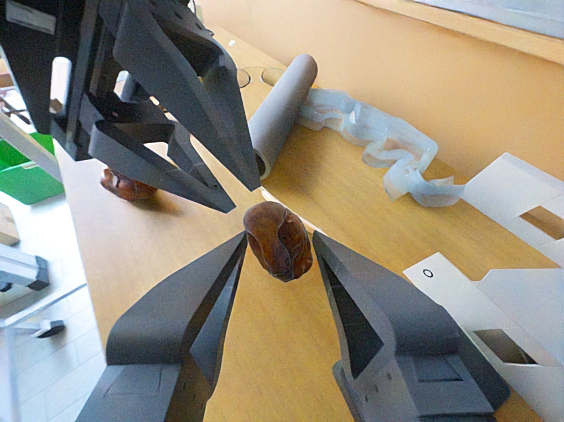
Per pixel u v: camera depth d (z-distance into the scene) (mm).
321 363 142
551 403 124
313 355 144
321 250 112
